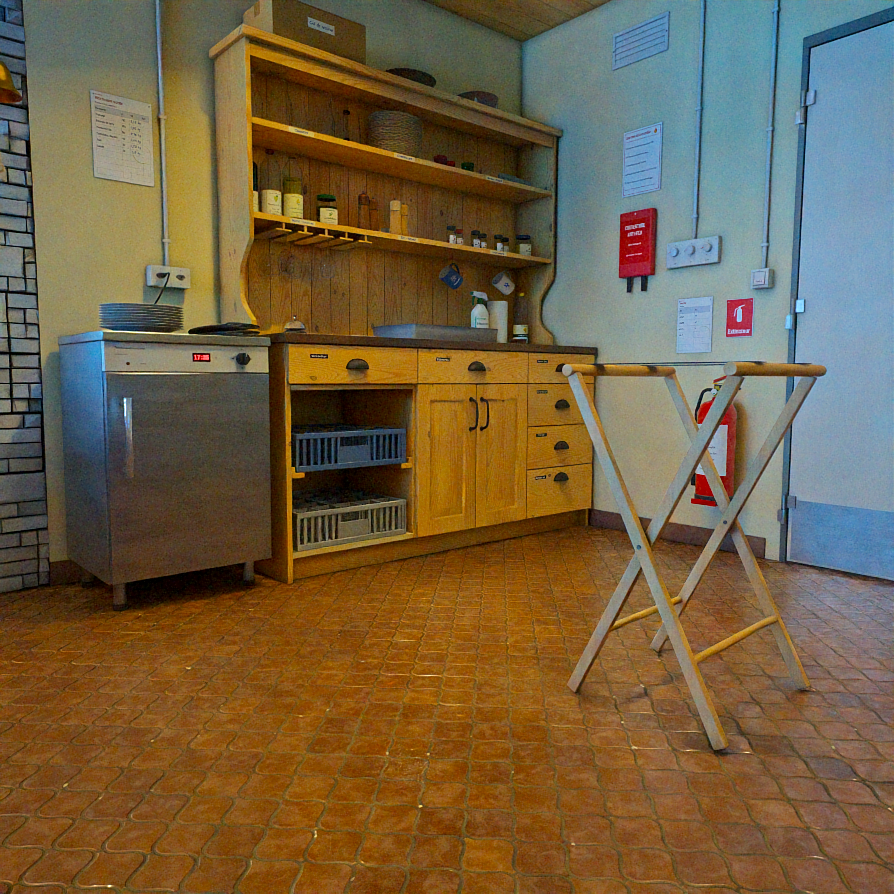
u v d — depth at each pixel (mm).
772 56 2993
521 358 3386
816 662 1992
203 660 1980
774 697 1767
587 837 1225
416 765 1447
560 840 1216
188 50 2875
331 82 3147
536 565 2993
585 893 1094
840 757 1492
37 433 2635
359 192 3393
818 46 2875
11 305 2560
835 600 2546
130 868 1148
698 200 3282
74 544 2606
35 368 2634
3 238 2532
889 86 2701
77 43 2629
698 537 3359
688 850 1196
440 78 3670
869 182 2763
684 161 3324
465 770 1429
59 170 2616
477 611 2399
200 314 2971
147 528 2367
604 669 1931
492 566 2975
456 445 3167
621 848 1198
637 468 3594
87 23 2645
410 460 3042
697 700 1530
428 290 3689
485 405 3260
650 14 3417
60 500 2687
